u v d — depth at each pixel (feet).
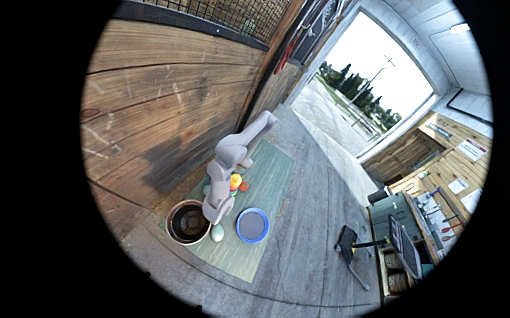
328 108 22.989
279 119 8.248
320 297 1.642
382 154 9.290
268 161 2.819
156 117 1.060
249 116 3.954
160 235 1.351
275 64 2.842
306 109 13.653
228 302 1.017
